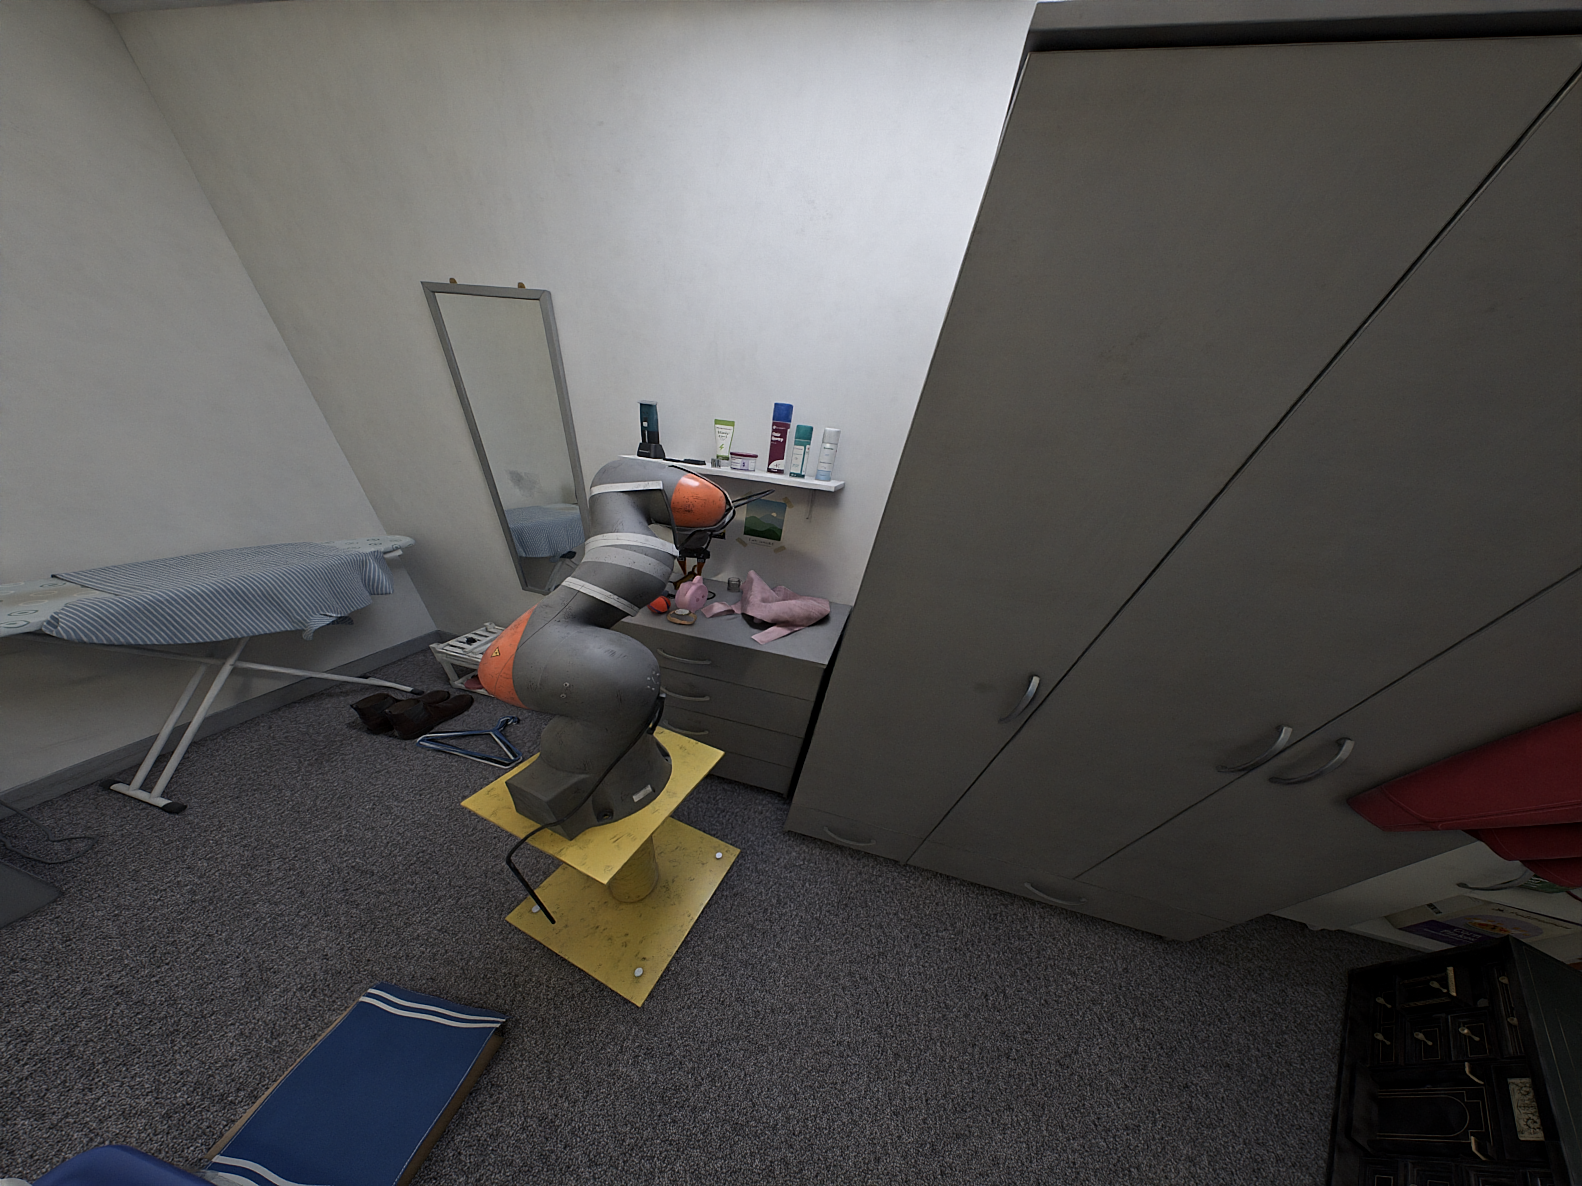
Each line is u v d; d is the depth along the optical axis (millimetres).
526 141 871
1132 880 992
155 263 1063
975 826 1019
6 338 924
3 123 856
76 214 952
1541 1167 630
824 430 1001
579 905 1056
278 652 1536
